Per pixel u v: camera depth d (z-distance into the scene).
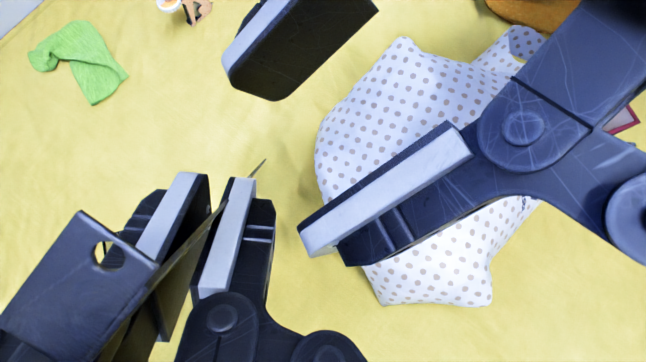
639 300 0.417
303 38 0.083
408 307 0.417
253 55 0.081
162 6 0.457
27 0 0.514
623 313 0.414
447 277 0.344
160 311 0.070
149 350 0.070
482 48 0.505
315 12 0.078
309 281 0.425
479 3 0.525
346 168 0.371
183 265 0.082
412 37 0.511
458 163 0.055
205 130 0.476
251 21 0.080
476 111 0.355
